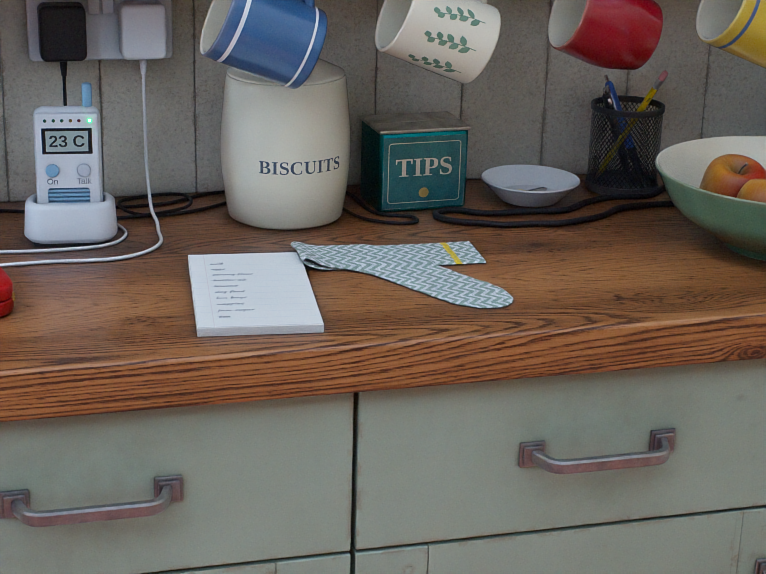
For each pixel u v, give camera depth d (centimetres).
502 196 169.1
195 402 128.4
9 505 129.2
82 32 155.5
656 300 142.6
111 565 134.3
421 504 140.3
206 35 147.3
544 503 143.7
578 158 181.5
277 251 152.9
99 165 151.7
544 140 179.7
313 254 149.5
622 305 141.2
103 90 164.5
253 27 141.3
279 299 137.8
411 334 133.1
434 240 157.5
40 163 150.6
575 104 179.2
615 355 137.4
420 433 137.8
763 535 151.6
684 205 152.8
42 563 132.5
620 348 137.3
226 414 132.3
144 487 132.6
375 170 165.3
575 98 178.9
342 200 162.3
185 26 164.5
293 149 155.5
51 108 150.0
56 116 149.3
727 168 157.4
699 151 166.4
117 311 136.3
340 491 137.7
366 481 138.0
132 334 131.4
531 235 159.9
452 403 137.7
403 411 136.6
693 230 163.0
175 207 165.8
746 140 168.6
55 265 147.3
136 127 166.7
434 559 142.6
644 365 138.6
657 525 147.9
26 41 160.7
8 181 165.2
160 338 130.7
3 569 131.7
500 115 177.2
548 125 179.2
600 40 150.8
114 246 153.0
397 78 172.5
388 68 171.9
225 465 133.9
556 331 135.2
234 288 140.2
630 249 156.5
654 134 172.4
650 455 140.6
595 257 153.8
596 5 149.6
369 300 140.6
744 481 148.8
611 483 144.9
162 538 134.7
